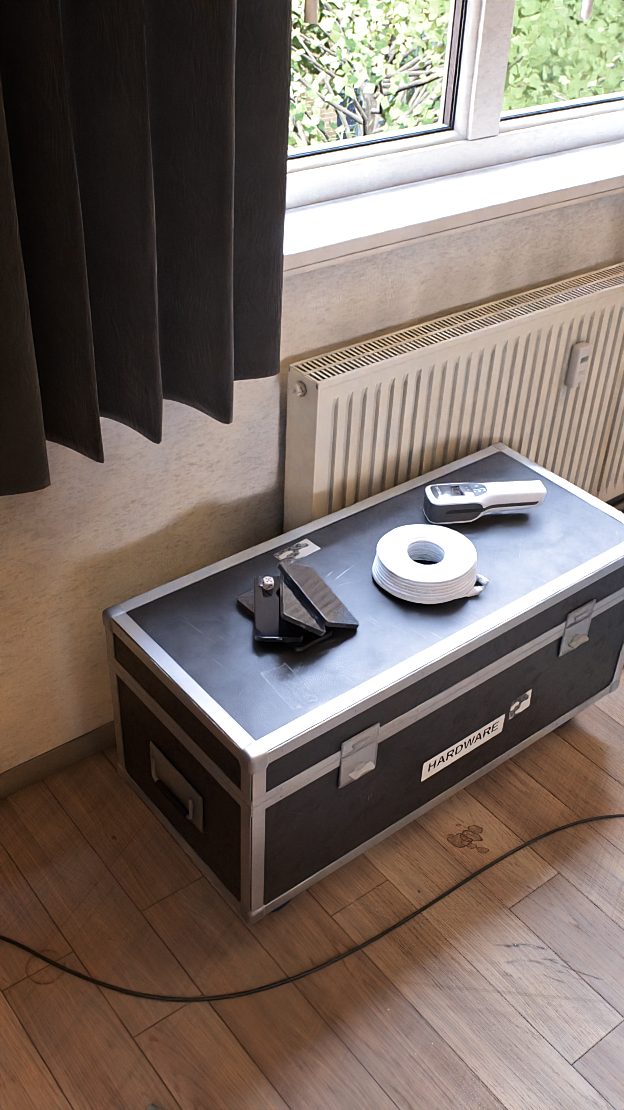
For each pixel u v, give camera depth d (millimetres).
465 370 2109
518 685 1916
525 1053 1684
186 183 1467
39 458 1458
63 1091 1607
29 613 1878
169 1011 1721
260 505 2103
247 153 1534
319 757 1614
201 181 1448
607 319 2309
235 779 1574
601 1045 1698
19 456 1446
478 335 2067
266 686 1624
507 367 2176
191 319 1585
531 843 2019
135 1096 1606
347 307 1981
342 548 1911
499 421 2251
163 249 1547
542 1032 1713
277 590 1777
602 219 2314
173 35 1371
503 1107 1613
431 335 2045
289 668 1657
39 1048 1660
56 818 2024
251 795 1551
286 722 1565
